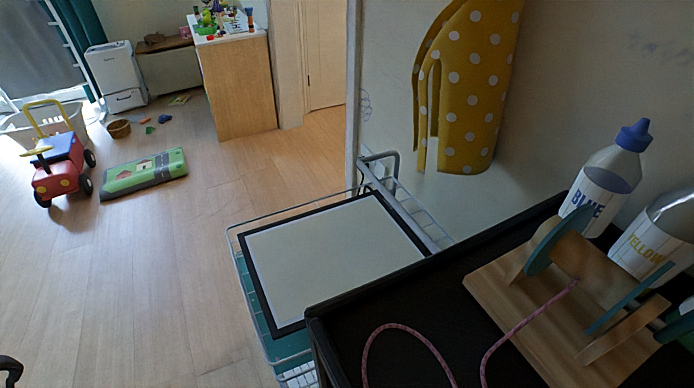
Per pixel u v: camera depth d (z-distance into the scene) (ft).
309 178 5.576
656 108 1.038
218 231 4.630
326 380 1.200
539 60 1.407
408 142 2.690
